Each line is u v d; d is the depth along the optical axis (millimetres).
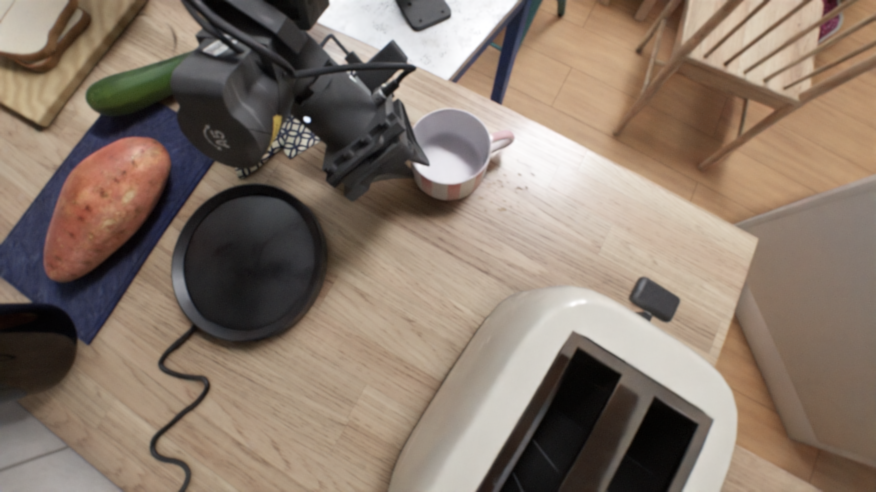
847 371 931
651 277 423
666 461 218
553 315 230
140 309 419
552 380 220
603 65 1540
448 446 220
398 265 430
